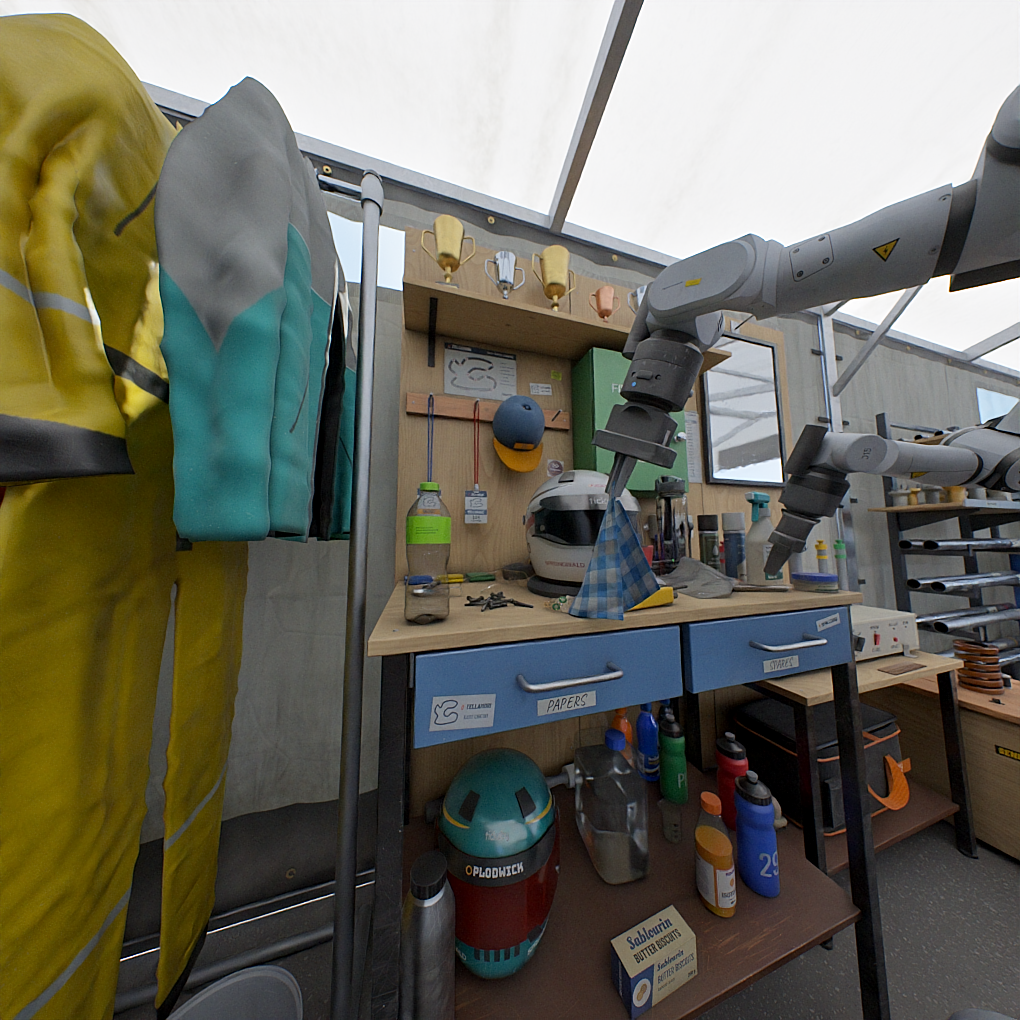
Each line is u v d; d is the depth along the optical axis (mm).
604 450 985
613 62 889
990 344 2143
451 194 1141
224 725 665
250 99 410
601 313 1070
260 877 832
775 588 680
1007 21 922
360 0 812
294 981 501
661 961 511
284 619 917
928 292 1772
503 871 547
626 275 1378
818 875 689
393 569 1009
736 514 872
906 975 704
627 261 1381
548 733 1005
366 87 946
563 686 404
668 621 508
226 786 836
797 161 1182
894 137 1140
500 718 414
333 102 969
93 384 337
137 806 472
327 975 711
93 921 400
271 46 867
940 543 1460
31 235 328
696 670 517
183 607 559
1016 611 1669
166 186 339
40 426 309
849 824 644
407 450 949
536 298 1131
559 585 637
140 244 432
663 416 406
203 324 355
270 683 893
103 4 793
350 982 563
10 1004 323
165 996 534
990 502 1387
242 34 846
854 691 652
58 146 353
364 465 638
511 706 420
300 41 862
